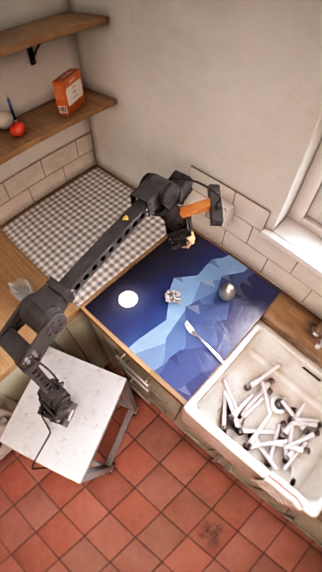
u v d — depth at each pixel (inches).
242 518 56.00
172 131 40.10
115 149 52.70
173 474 61.62
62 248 49.12
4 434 36.99
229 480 60.55
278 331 42.40
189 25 26.68
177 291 44.55
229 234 45.99
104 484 60.44
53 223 52.09
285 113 27.03
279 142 29.89
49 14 33.65
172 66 32.15
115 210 53.44
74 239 50.10
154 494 59.36
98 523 55.98
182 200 30.71
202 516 56.63
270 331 43.28
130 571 50.62
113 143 51.84
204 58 28.62
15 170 47.66
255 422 44.51
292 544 52.26
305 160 30.05
